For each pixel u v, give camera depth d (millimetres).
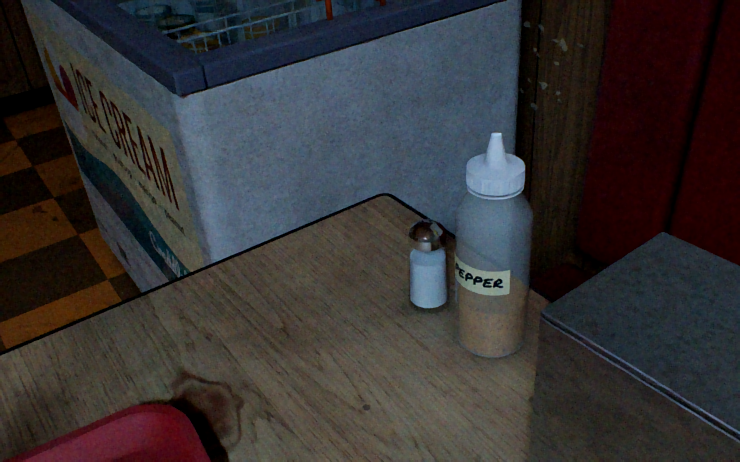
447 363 608
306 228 800
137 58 1043
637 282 413
